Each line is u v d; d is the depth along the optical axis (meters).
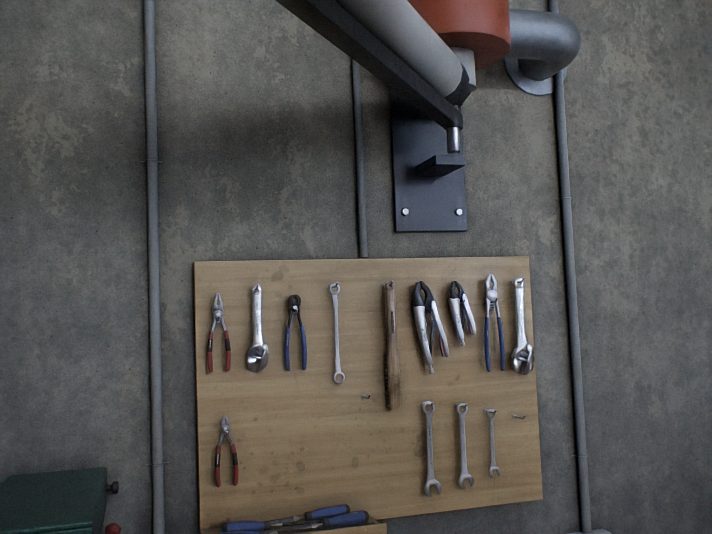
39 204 1.659
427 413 1.821
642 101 2.151
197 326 1.712
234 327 1.736
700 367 2.129
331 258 1.842
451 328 1.892
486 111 2.002
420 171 1.880
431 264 1.892
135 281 1.704
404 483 1.821
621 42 2.148
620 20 2.153
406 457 1.828
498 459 1.898
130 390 1.680
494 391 1.912
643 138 2.141
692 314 2.137
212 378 1.711
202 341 1.712
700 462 2.101
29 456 1.609
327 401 1.784
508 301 1.945
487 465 1.888
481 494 1.877
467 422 1.883
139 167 1.728
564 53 1.868
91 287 1.676
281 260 1.782
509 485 1.901
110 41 1.734
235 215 1.783
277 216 1.812
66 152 1.685
